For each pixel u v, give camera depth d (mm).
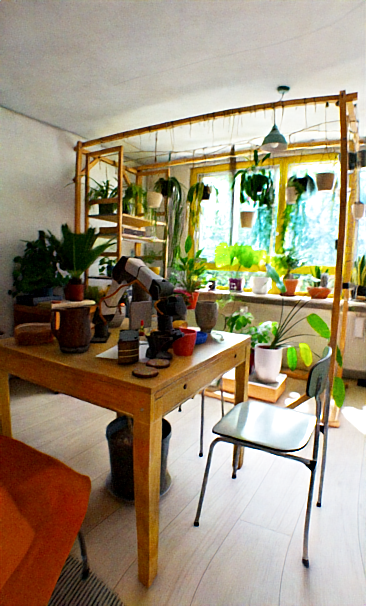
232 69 2085
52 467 944
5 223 2798
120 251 3194
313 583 1071
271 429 1300
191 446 1979
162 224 3783
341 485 1577
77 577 1045
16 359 1288
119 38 1766
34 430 2054
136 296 1869
